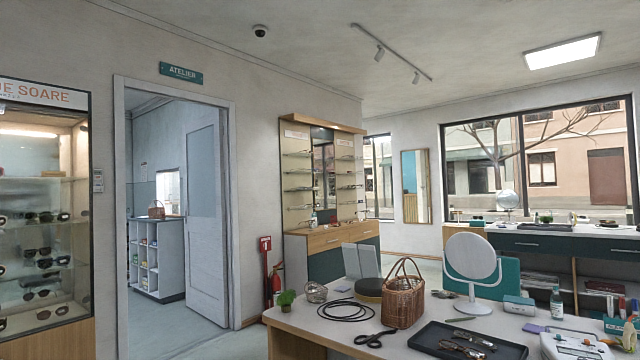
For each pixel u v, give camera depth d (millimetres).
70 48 1944
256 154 3063
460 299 1373
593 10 2447
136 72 2238
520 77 3954
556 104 4152
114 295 2060
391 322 1164
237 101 2918
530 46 3056
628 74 3665
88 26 2024
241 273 2854
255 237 3001
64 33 1924
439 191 5087
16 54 1749
